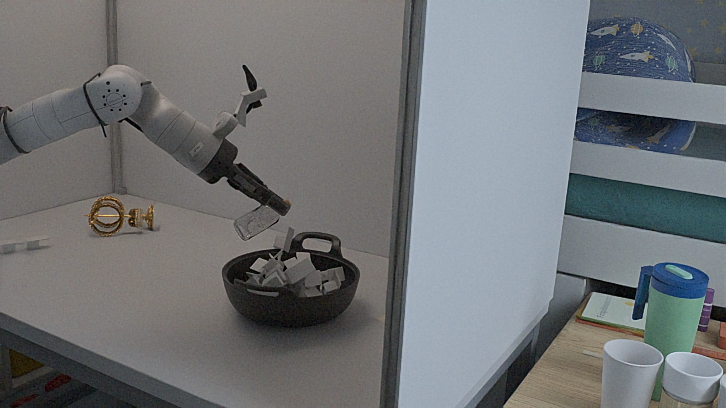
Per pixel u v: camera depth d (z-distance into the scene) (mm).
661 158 1458
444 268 866
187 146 1102
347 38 1525
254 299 1159
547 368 1253
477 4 811
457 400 1002
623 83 1467
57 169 1812
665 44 1588
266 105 1671
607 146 1511
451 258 881
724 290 1446
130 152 1941
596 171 1532
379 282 1440
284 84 1633
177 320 1221
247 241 1642
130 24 1844
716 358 1315
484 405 1791
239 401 984
